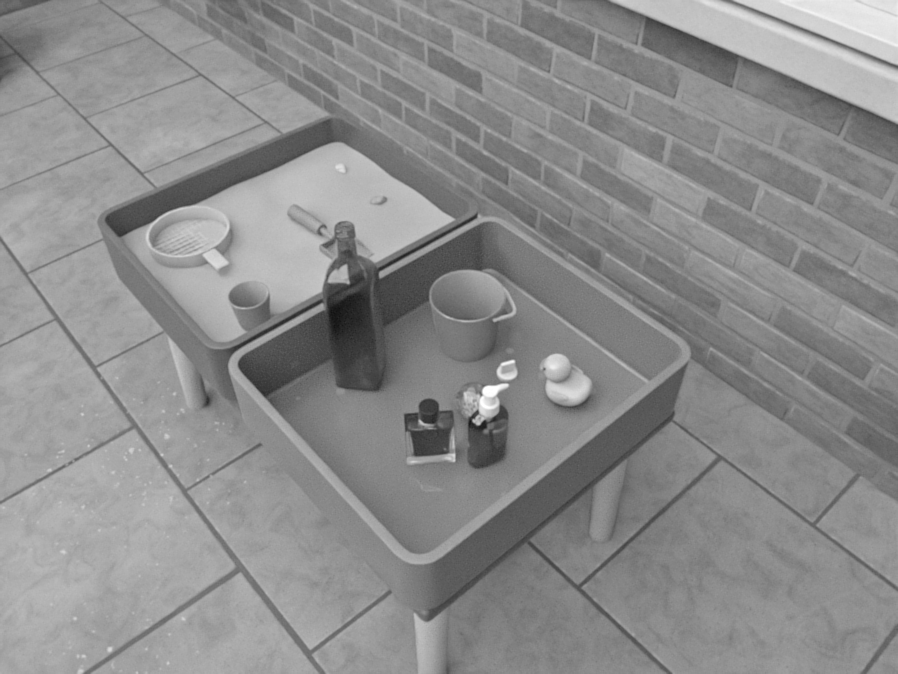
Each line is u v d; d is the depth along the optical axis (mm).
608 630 1437
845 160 1360
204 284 1392
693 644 1416
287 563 1531
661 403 1207
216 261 1393
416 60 2176
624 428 1153
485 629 1439
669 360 1245
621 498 1634
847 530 1577
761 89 1418
